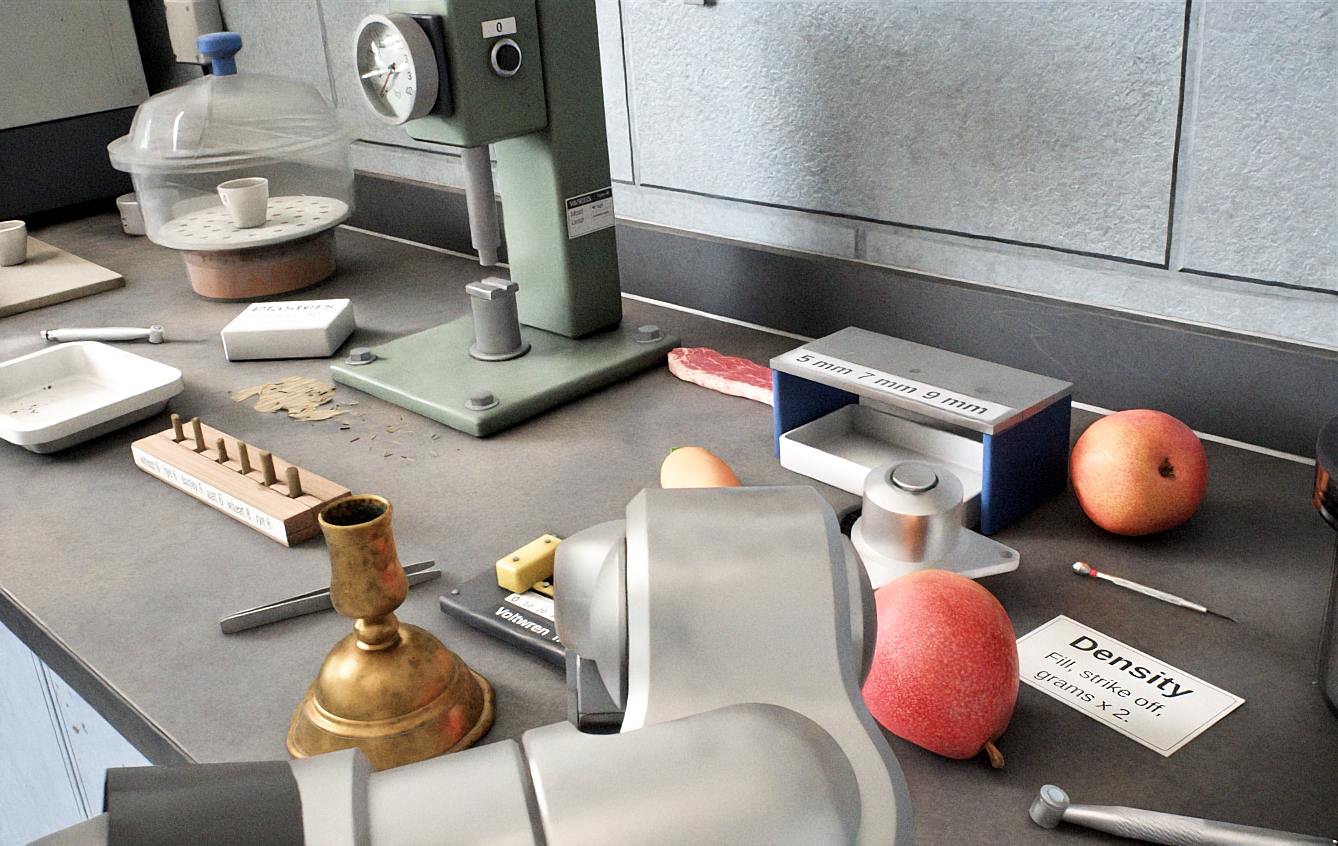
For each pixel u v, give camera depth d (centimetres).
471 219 99.9
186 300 131.3
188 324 123.7
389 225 147.5
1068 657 62.9
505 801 22.6
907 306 98.3
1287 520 73.6
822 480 82.1
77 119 165.9
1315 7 73.2
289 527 79.4
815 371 81.2
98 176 169.3
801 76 100.8
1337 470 51.6
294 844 21.7
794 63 100.9
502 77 93.9
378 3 138.3
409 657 59.7
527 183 102.6
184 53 164.8
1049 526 75.0
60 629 72.8
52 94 163.1
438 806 22.7
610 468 86.8
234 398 104.1
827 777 22.9
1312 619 64.4
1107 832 51.4
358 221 152.1
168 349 117.2
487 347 103.0
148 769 23.6
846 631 25.1
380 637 59.6
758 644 24.7
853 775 23.3
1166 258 84.3
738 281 110.4
